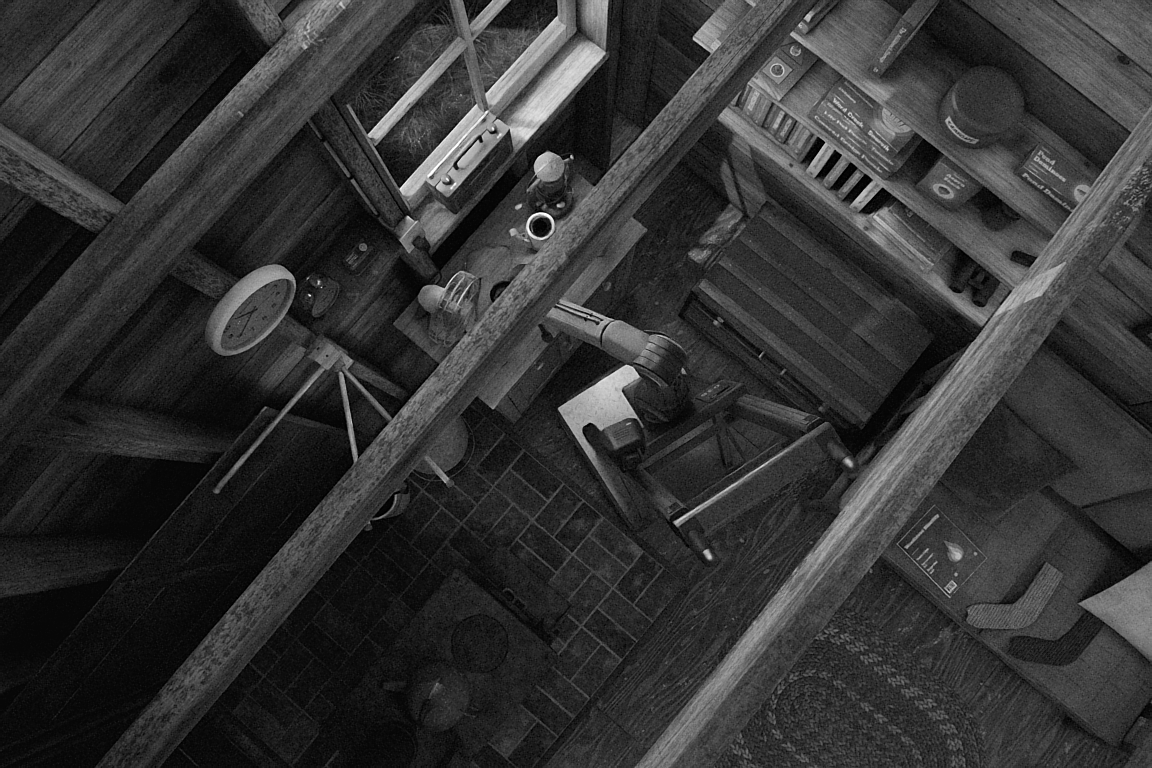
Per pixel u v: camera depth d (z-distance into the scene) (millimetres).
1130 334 2346
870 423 3472
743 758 3302
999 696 3333
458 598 2781
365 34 1377
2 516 1814
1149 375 2440
